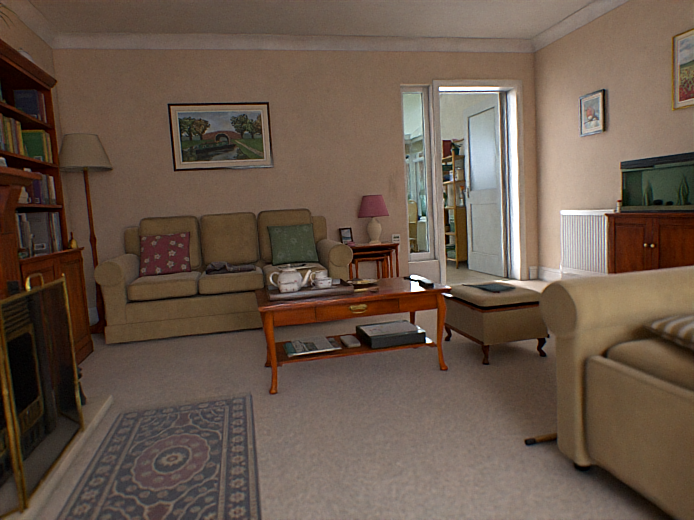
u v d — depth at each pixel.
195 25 3.986
